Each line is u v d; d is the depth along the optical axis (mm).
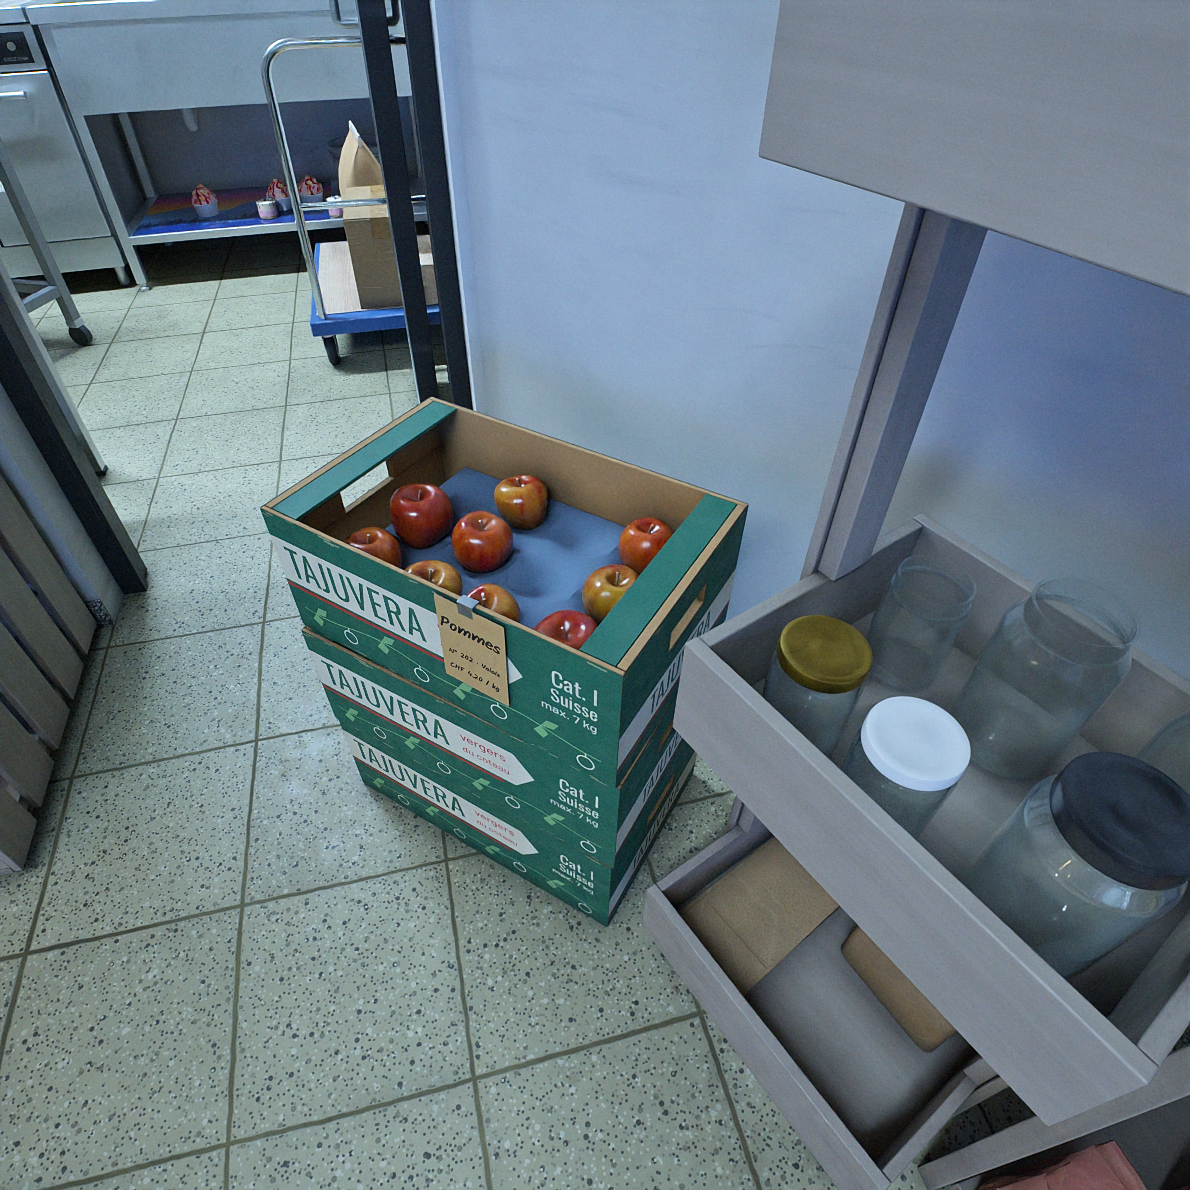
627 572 803
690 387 1011
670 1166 822
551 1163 823
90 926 1004
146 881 1055
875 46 271
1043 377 717
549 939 1011
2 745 1040
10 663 1096
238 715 1279
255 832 1118
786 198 785
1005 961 411
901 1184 810
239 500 1740
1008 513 816
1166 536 720
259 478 1808
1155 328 634
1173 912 524
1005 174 252
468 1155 826
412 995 953
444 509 886
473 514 860
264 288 2714
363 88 2435
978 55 243
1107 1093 382
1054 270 661
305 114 2936
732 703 553
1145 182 219
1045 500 781
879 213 733
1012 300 698
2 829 1005
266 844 1104
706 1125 853
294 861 1085
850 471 566
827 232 777
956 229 432
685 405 1034
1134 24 205
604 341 1066
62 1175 795
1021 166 247
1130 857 381
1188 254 217
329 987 957
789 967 926
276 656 1382
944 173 270
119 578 1466
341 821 1136
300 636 1421
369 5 1023
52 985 945
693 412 1032
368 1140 834
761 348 906
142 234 2572
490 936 1012
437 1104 863
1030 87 234
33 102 2235
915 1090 824
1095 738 629
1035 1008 405
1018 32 230
